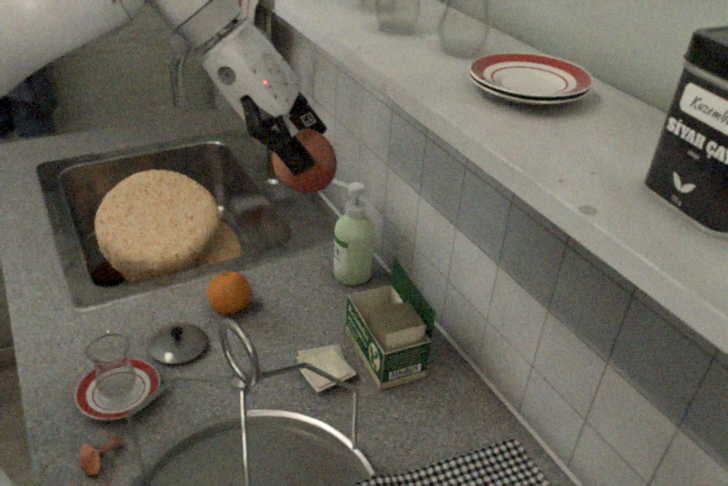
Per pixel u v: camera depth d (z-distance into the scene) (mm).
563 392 823
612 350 728
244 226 1536
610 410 755
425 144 970
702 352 621
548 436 875
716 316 373
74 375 948
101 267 1410
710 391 624
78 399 894
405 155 1031
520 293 853
